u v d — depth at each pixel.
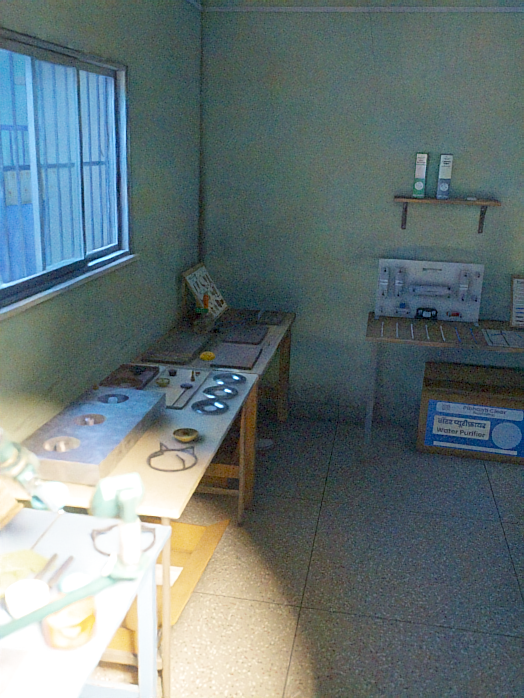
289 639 2.672
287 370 4.613
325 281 4.576
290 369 4.782
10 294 2.374
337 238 4.488
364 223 4.433
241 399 2.958
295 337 4.715
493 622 2.805
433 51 4.098
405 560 3.206
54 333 2.677
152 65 3.501
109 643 2.506
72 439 2.311
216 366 3.426
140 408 2.572
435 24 4.058
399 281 4.292
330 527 3.461
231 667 2.520
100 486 1.195
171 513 2.061
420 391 4.662
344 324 4.631
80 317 2.897
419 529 3.469
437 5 4.030
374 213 4.406
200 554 2.877
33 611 1.242
